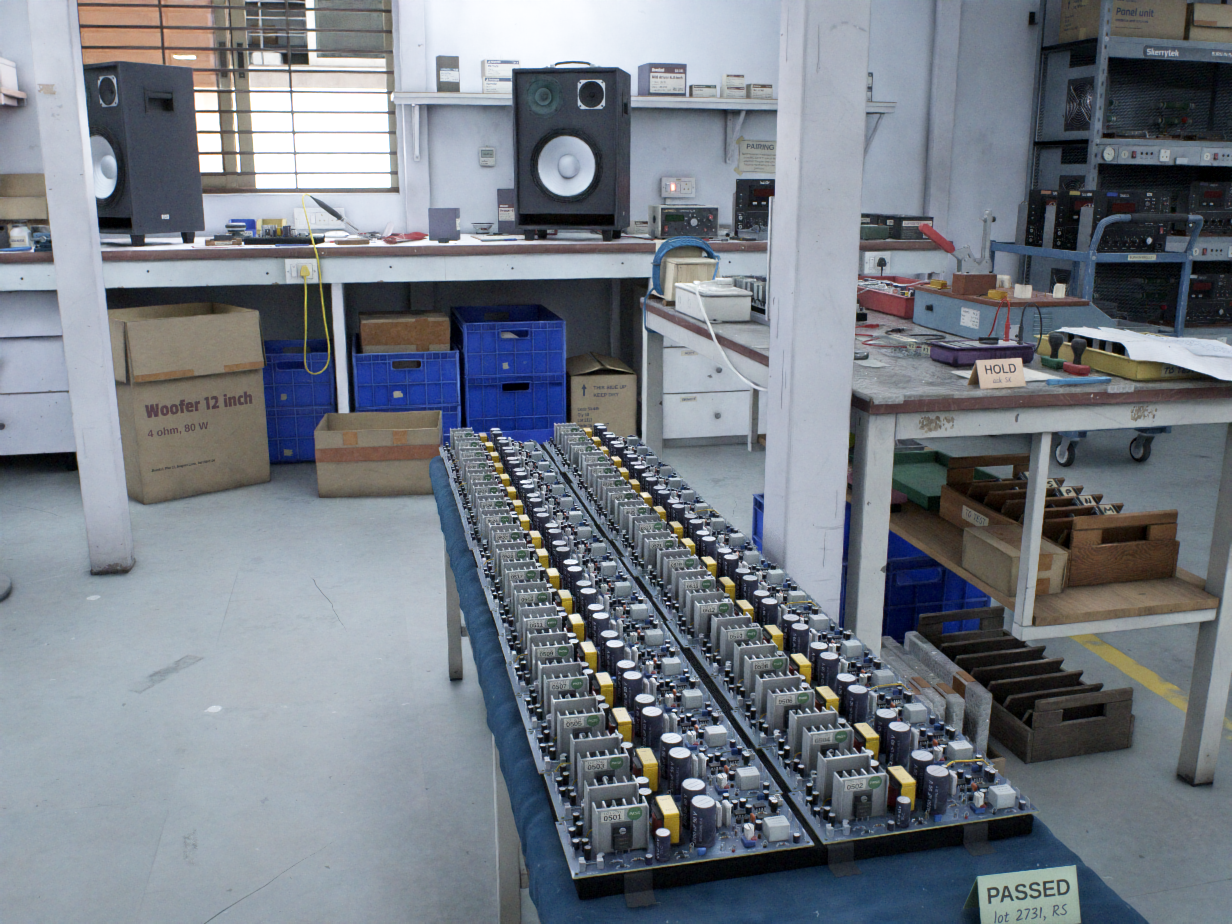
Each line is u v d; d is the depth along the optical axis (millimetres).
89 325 2911
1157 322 5236
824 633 1367
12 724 2222
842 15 1519
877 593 1749
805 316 1615
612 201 4260
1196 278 5224
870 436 1678
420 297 4853
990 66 5247
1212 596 1924
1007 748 2146
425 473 3848
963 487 2373
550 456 2276
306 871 1760
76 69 2773
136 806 1936
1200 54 4848
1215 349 1887
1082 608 1871
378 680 2438
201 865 1771
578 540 1715
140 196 3963
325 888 1718
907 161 5270
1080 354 1830
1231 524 1883
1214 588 1930
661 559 1563
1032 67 5296
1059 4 5248
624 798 964
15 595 2914
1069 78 5039
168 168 4044
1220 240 5107
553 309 5060
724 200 5115
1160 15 4824
